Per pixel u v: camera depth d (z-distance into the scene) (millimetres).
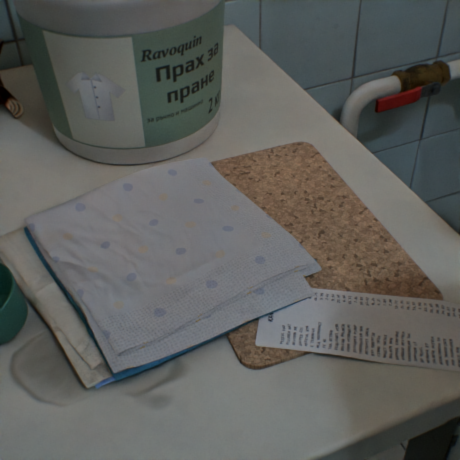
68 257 474
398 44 977
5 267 438
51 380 421
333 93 983
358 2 902
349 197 554
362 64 972
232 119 657
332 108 1001
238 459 379
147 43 516
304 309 459
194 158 574
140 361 415
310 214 538
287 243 494
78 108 562
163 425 397
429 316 454
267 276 464
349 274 485
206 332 435
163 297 452
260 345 436
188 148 610
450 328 449
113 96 545
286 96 690
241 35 803
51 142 631
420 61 1019
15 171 596
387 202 555
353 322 449
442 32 1000
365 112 1034
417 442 560
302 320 452
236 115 663
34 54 555
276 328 446
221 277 461
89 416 402
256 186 567
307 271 480
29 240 503
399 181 577
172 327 433
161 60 531
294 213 539
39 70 565
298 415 401
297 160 596
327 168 586
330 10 891
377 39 955
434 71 947
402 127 1090
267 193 560
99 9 488
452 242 516
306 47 912
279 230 506
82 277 458
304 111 667
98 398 412
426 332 446
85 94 548
